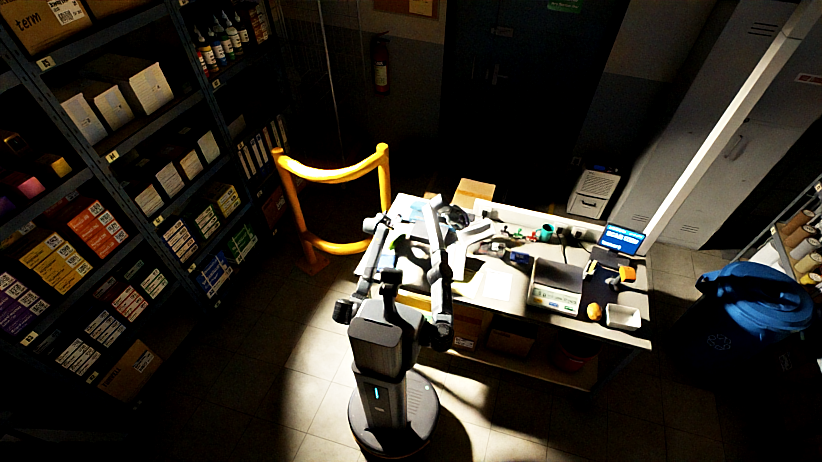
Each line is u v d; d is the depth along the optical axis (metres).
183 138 2.371
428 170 4.211
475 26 3.155
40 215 1.782
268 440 2.420
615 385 2.765
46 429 1.914
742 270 2.466
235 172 2.863
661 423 2.611
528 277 2.179
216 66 2.363
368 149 4.103
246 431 2.447
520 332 2.725
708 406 2.702
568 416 2.609
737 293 2.346
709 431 2.593
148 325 2.713
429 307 2.745
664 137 2.937
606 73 3.075
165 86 2.099
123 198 1.967
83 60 2.051
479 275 2.167
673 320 3.140
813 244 2.719
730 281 2.403
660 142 2.973
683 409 2.679
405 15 3.140
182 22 2.030
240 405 2.545
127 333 2.199
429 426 2.254
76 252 1.845
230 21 2.407
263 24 2.637
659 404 2.693
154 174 2.145
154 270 2.302
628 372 2.833
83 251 1.969
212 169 2.494
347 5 3.217
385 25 3.254
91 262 1.962
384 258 2.186
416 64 3.431
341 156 3.792
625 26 2.810
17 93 1.826
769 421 2.657
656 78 3.006
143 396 2.427
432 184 4.064
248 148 2.825
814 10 1.313
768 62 1.455
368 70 3.595
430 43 3.265
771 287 2.577
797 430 2.373
